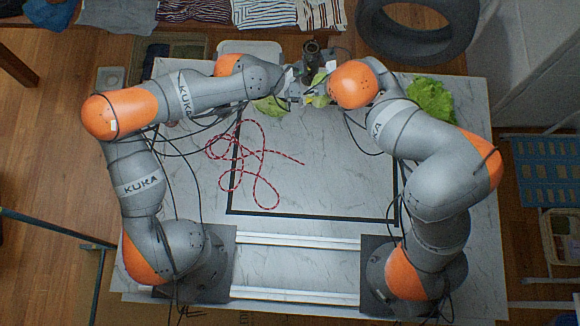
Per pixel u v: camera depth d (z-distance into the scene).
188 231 1.211
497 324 2.291
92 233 2.444
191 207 1.707
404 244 1.118
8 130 2.650
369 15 2.456
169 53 2.824
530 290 2.348
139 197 1.148
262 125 1.824
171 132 1.813
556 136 2.536
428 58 2.637
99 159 2.589
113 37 2.872
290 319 2.293
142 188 1.147
